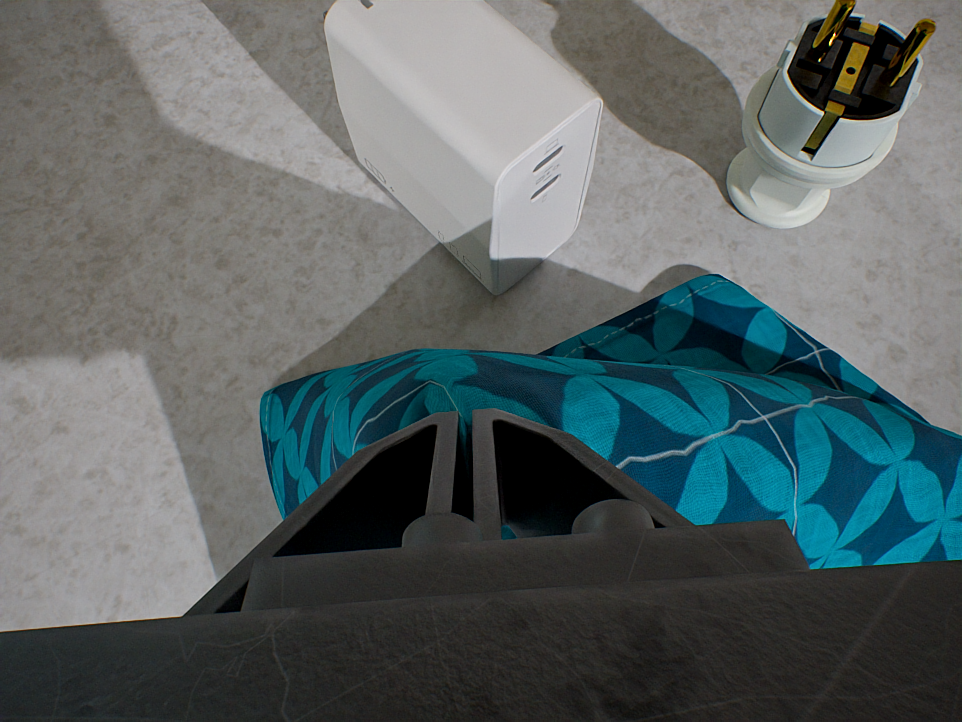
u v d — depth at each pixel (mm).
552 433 82
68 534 215
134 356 234
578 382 121
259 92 269
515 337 234
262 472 220
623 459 114
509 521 99
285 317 238
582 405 114
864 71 206
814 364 220
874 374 227
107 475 221
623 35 275
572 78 185
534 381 113
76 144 262
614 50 273
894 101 195
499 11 280
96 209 253
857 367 228
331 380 190
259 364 232
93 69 274
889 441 168
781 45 272
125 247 248
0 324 239
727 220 247
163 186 256
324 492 77
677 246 244
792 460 145
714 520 130
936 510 177
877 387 219
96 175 258
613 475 76
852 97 195
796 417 153
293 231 249
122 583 210
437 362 113
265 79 271
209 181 256
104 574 211
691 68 269
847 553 170
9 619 207
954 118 259
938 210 247
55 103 269
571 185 212
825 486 151
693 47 272
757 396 152
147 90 270
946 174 251
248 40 277
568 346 231
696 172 254
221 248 247
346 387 158
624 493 74
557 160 192
